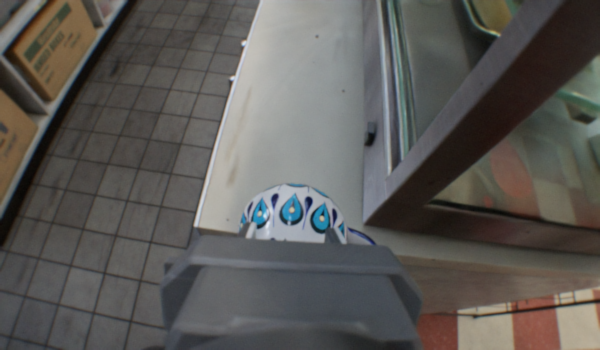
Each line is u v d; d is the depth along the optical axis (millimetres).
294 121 377
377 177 283
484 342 1176
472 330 1193
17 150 1060
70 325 993
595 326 1266
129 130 1365
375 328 94
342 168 359
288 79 405
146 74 1515
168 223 1214
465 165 189
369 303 107
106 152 1302
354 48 452
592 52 100
